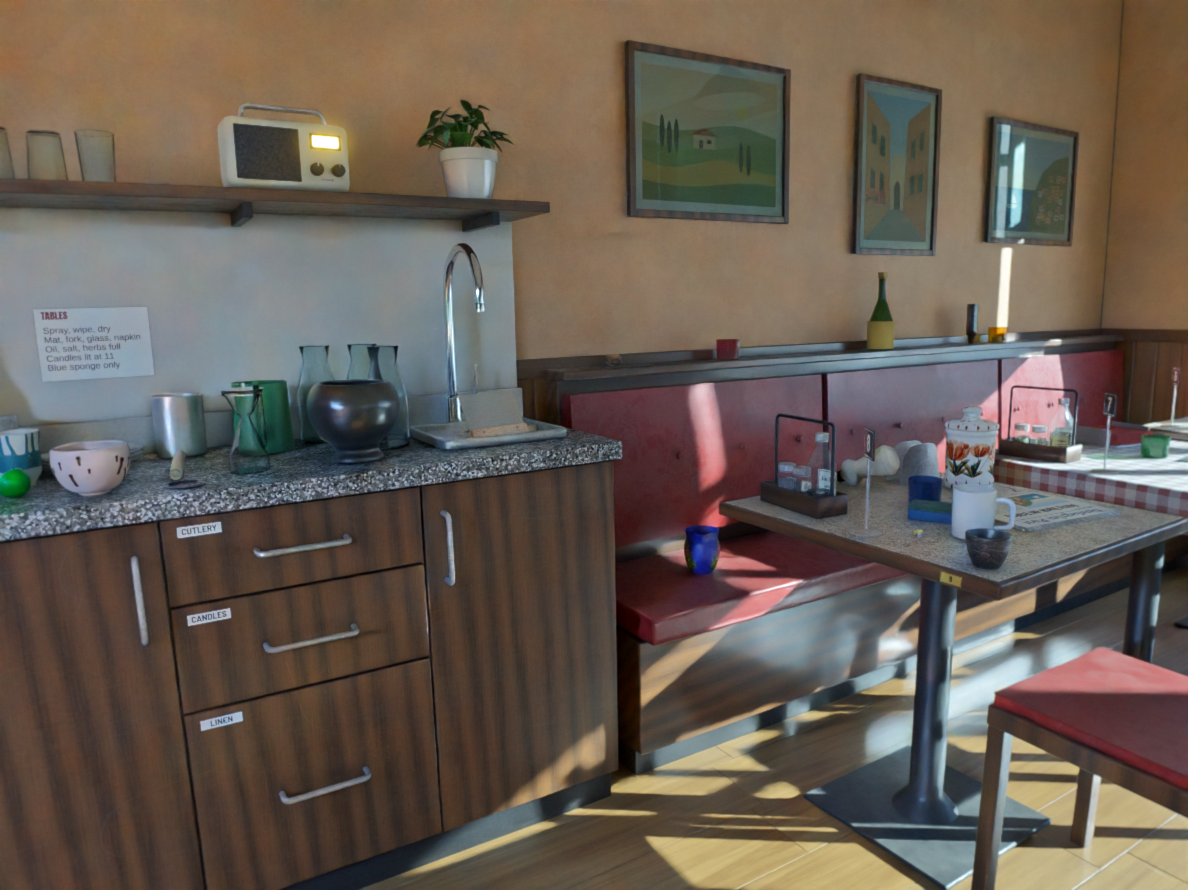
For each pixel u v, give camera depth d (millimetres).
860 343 2877
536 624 1756
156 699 1381
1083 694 1485
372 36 1906
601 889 1661
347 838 1598
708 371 2448
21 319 1604
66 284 1636
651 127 2316
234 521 1408
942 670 1786
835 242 2777
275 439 1701
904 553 1460
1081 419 3463
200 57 1729
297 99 1841
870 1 2709
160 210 1697
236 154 1629
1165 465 2158
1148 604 2263
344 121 1901
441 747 1679
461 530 1634
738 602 2062
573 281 2276
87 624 1311
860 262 2853
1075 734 1370
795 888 1649
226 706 1445
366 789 1605
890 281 2946
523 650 1749
